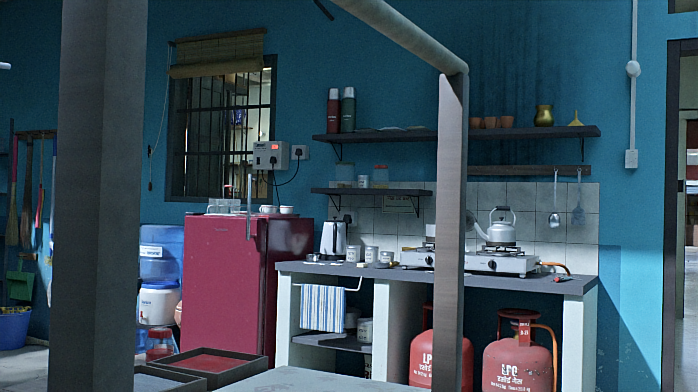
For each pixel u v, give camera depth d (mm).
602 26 3086
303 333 3348
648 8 2995
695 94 6916
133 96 208
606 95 3067
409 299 3223
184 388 943
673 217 2925
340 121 3597
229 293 3332
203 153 4243
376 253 3374
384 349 2992
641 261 2971
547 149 3185
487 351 2901
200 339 3410
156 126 4400
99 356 197
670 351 2912
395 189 3319
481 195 3324
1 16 5229
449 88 533
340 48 3751
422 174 3487
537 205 3191
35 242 4939
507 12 3302
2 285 5105
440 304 530
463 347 2975
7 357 4341
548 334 3152
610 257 3033
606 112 3064
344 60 3736
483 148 3334
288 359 3237
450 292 526
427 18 3505
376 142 3599
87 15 202
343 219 3607
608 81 3065
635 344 2971
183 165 4435
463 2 3413
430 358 2951
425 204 3465
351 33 3721
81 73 202
